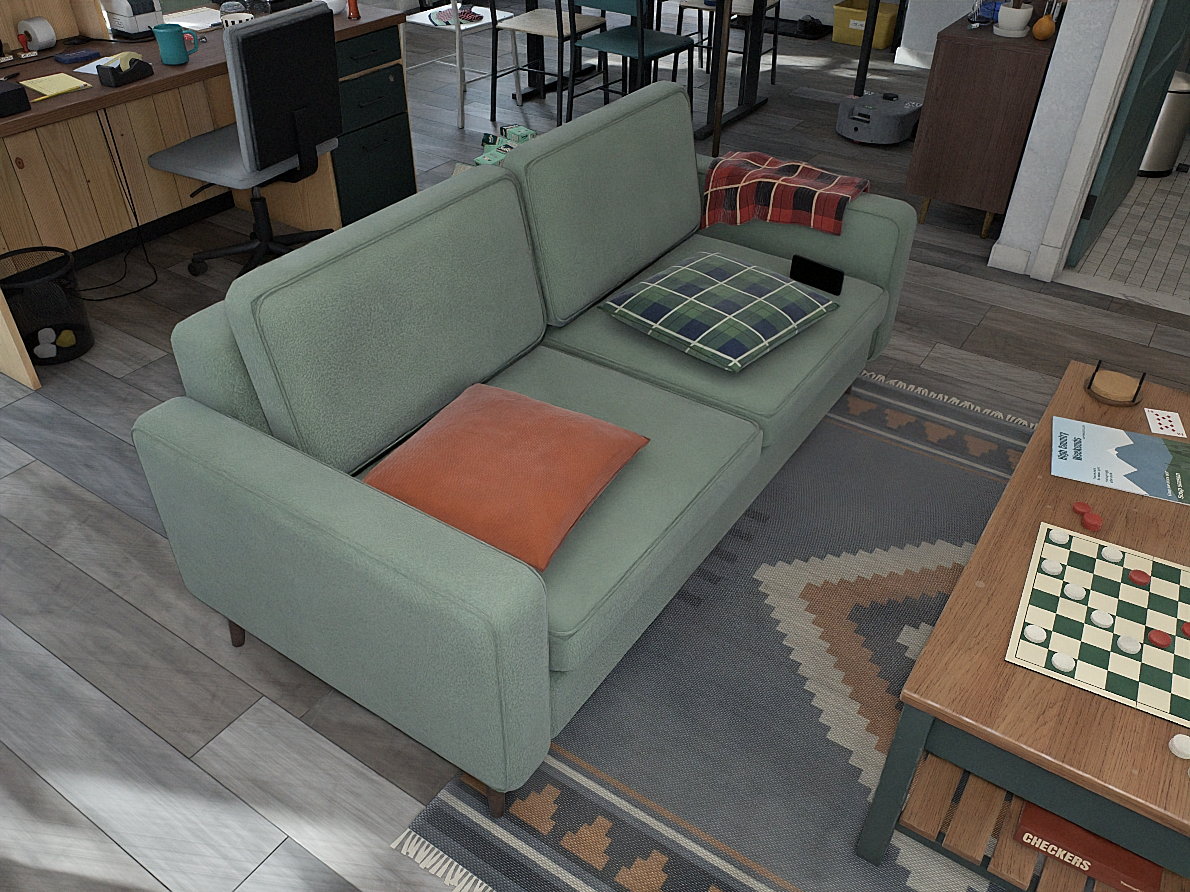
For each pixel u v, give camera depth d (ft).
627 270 7.674
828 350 7.154
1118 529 5.365
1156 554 5.201
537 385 6.633
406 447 5.483
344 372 5.479
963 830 4.981
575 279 7.140
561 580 5.100
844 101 14.811
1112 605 4.880
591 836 5.440
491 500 5.123
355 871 5.286
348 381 5.516
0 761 5.845
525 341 6.796
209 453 5.143
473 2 22.592
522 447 5.467
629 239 7.562
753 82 15.745
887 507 7.776
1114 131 10.312
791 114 15.943
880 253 7.940
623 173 7.386
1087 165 10.198
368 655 5.029
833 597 6.959
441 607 4.362
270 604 5.457
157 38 9.262
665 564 5.586
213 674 6.391
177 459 5.224
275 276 5.113
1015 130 10.995
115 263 11.366
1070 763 4.138
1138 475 5.738
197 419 5.380
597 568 5.186
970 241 11.934
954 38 10.873
